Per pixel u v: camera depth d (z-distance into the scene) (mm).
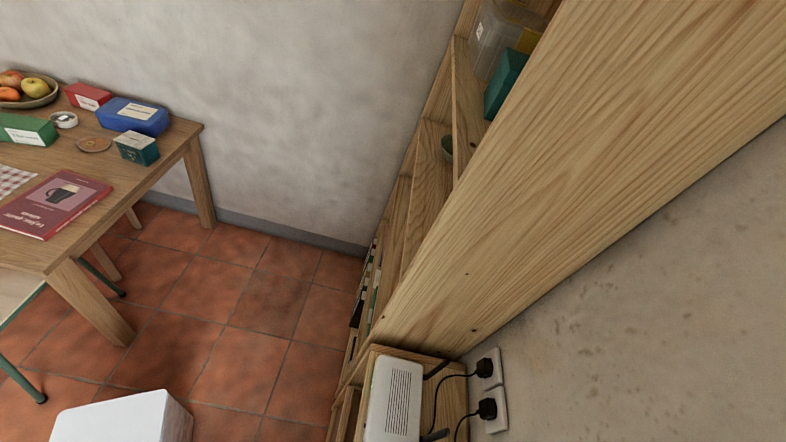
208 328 1529
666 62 316
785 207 319
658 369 394
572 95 351
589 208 464
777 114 339
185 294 1604
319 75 1200
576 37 310
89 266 1277
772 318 306
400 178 1449
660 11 288
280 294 1736
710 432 328
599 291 515
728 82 323
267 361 1502
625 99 347
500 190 460
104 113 1205
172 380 1357
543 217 488
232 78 1253
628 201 446
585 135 383
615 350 458
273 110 1334
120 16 1134
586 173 421
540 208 476
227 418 1322
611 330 474
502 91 614
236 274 1745
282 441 1320
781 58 302
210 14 1092
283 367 1504
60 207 969
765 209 335
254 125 1401
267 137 1439
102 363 1332
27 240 901
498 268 596
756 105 335
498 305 693
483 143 414
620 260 493
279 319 1646
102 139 1206
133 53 1228
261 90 1274
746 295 331
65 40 1224
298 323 1659
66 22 1173
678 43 304
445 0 979
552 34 311
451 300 702
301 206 1749
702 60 311
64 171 1054
